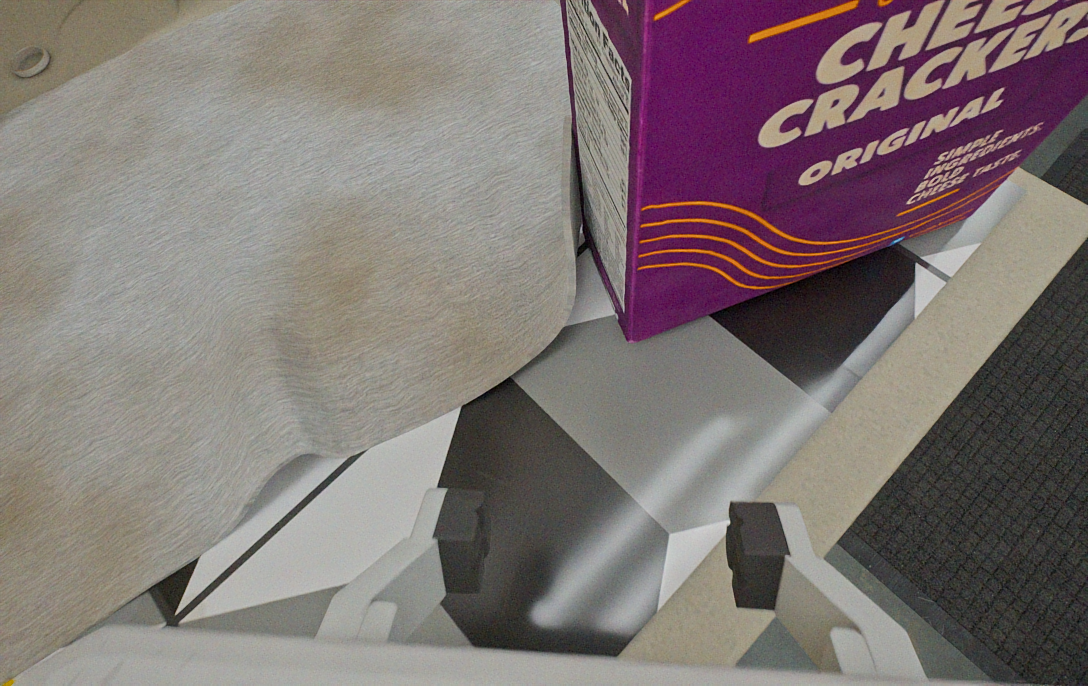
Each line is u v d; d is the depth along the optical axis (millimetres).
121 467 274
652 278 221
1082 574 966
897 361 261
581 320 282
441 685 104
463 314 287
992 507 1019
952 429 1076
